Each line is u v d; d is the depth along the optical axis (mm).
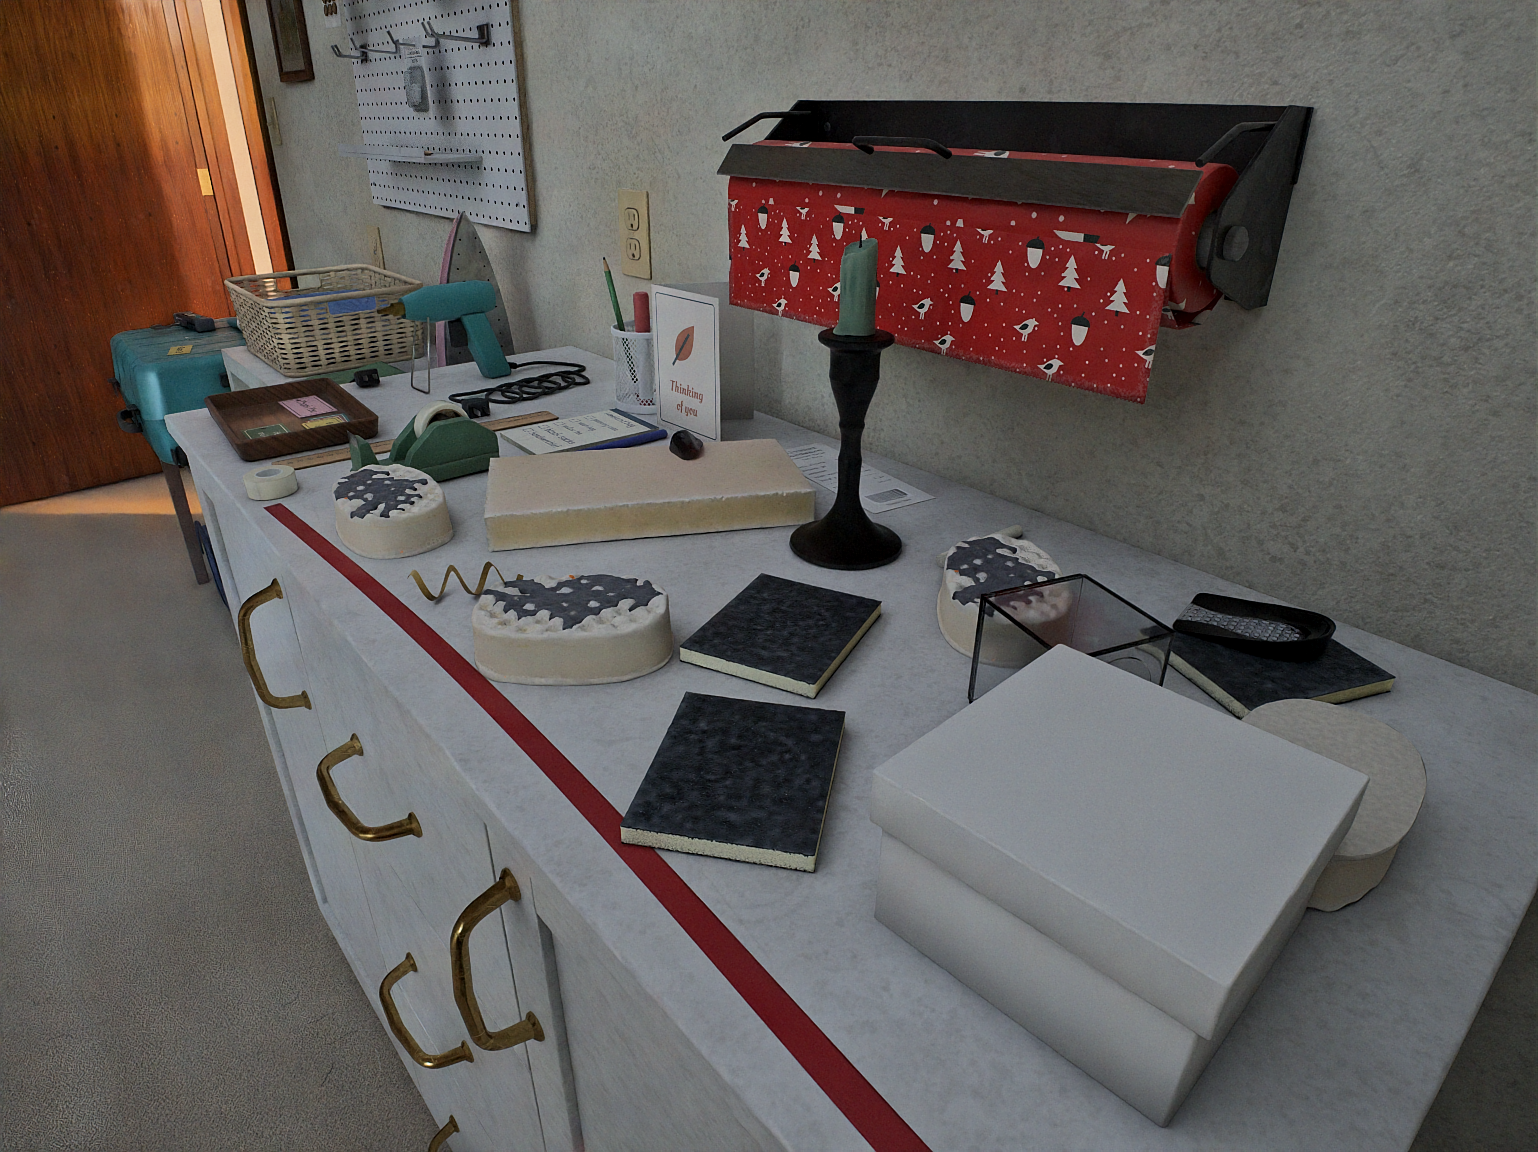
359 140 1919
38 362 3024
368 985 1270
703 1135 440
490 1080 775
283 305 1554
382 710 666
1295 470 683
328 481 898
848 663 611
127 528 2960
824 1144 323
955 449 931
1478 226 554
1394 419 622
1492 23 518
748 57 991
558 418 1084
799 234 824
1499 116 530
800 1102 337
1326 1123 328
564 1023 568
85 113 2875
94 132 2908
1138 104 689
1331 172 608
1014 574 651
